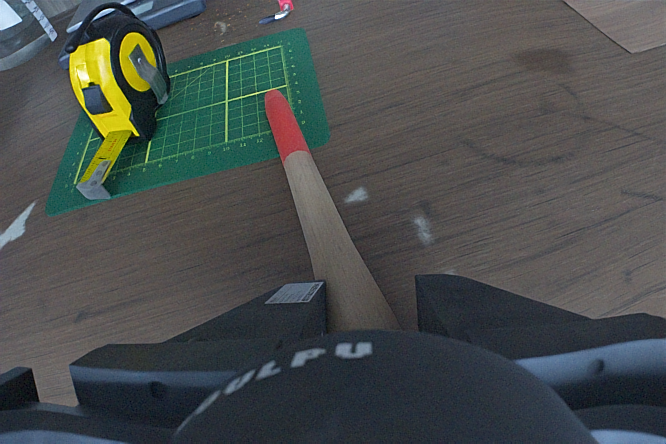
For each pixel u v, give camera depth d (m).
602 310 0.137
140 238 0.203
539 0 0.271
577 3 0.260
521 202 0.172
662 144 0.174
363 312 0.127
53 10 0.520
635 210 0.157
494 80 0.223
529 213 0.168
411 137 0.208
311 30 0.296
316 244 0.153
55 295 0.192
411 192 0.187
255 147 0.224
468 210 0.175
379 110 0.226
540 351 0.054
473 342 0.061
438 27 0.266
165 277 0.185
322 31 0.292
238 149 0.225
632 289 0.138
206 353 0.065
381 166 0.200
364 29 0.282
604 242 0.152
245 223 0.196
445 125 0.209
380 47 0.264
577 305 0.140
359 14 0.297
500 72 0.226
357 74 0.251
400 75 0.242
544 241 0.159
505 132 0.198
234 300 0.171
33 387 0.072
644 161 0.170
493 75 0.226
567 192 0.170
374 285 0.139
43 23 0.402
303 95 0.244
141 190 0.223
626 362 0.051
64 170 0.249
